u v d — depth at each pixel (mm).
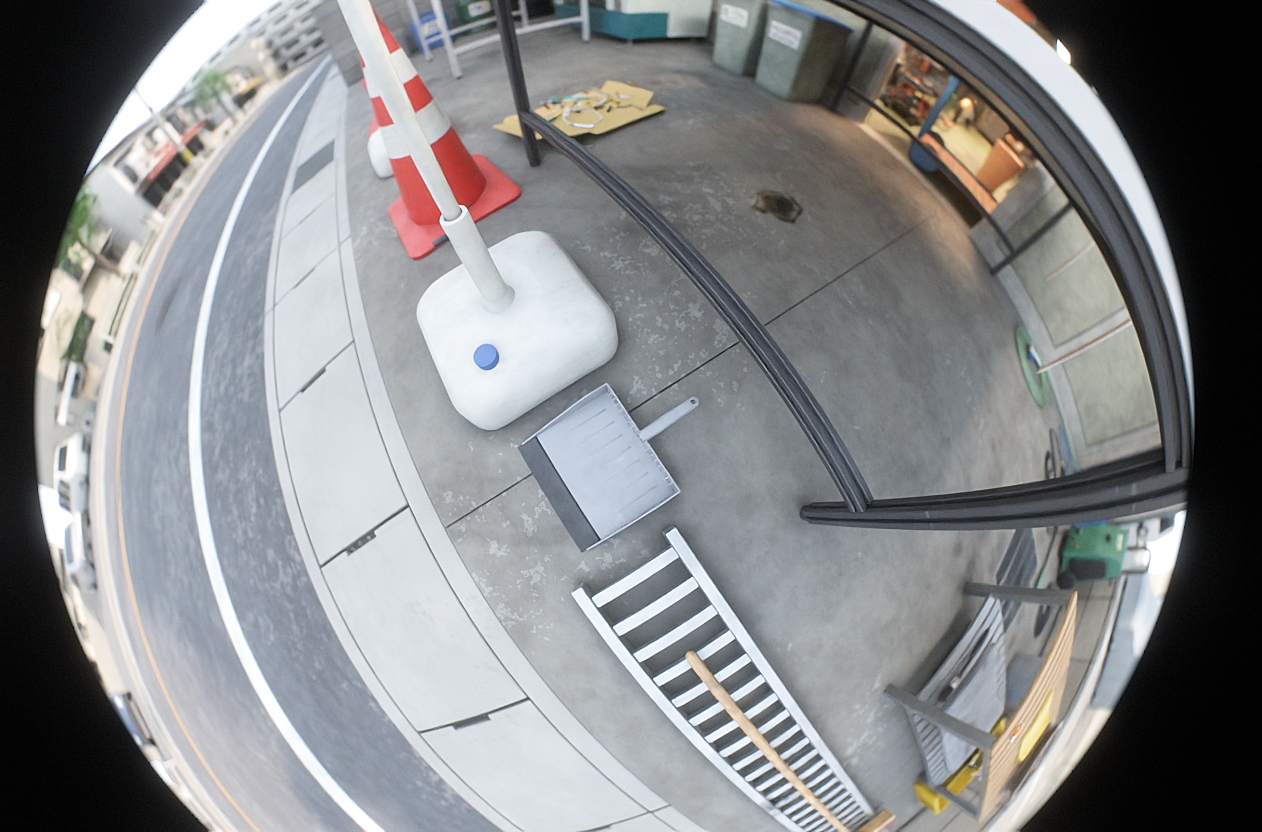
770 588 580
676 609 576
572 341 579
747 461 646
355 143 1054
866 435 655
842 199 861
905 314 743
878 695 480
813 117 1042
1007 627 459
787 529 610
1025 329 751
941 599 535
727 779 448
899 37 403
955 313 756
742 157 894
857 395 679
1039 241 502
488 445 657
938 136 954
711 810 413
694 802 428
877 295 755
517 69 534
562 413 638
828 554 592
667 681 503
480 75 1174
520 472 644
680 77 1095
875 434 655
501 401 577
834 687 504
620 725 507
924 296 765
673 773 463
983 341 733
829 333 719
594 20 1173
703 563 598
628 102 976
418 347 715
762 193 843
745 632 515
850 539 598
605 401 675
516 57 493
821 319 729
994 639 371
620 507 623
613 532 607
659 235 534
